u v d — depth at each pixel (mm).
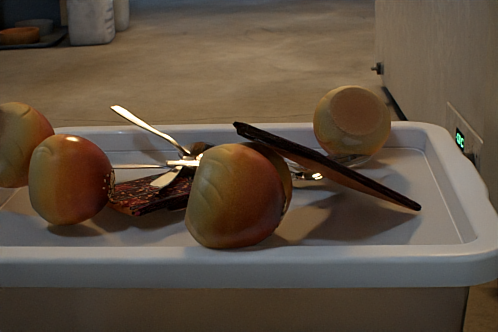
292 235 660
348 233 659
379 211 702
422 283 549
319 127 799
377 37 1984
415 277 548
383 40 1883
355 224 678
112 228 688
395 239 639
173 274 558
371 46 2617
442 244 562
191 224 560
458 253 547
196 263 554
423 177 769
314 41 2736
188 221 563
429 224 662
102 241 659
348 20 3177
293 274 552
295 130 858
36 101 2041
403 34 1602
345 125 785
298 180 757
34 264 562
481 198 643
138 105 1958
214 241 559
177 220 703
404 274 547
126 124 1795
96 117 1863
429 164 799
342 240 645
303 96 1989
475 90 1053
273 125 868
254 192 549
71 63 2514
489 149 799
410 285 550
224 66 2376
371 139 787
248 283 556
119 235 671
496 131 772
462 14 1107
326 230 668
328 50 2569
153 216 713
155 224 695
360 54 2490
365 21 3141
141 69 2378
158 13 3565
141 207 672
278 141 635
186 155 780
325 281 552
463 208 631
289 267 551
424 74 1400
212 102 1961
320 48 2607
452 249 553
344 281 552
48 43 2814
